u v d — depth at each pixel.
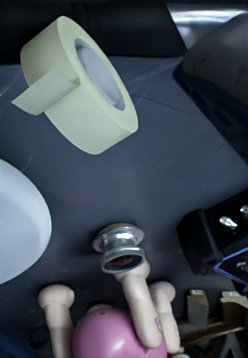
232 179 0.356
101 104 0.145
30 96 0.129
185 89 0.056
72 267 0.435
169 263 0.487
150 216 0.379
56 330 0.427
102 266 0.367
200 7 0.193
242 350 1.575
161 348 0.451
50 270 0.429
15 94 0.226
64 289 0.449
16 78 0.217
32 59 0.146
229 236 0.377
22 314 0.522
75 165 0.290
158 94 0.251
